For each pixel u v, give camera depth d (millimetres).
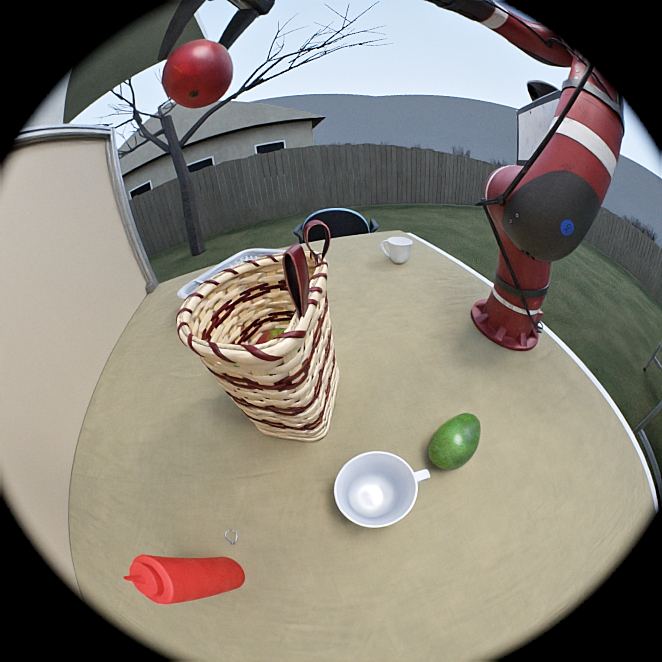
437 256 819
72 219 318
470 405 344
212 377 441
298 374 207
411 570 162
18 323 140
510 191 193
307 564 182
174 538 184
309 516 238
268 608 120
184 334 197
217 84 88
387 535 209
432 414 344
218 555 179
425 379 400
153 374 452
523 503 189
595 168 78
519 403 324
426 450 298
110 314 552
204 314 273
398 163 4506
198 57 54
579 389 301
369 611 118
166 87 67
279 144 5610
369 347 477
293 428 286
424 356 443
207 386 422
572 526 110
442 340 472
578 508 128
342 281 700
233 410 378
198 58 55
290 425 277
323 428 336
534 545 125
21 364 140
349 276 723
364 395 388
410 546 191
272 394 213
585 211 120
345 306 596
